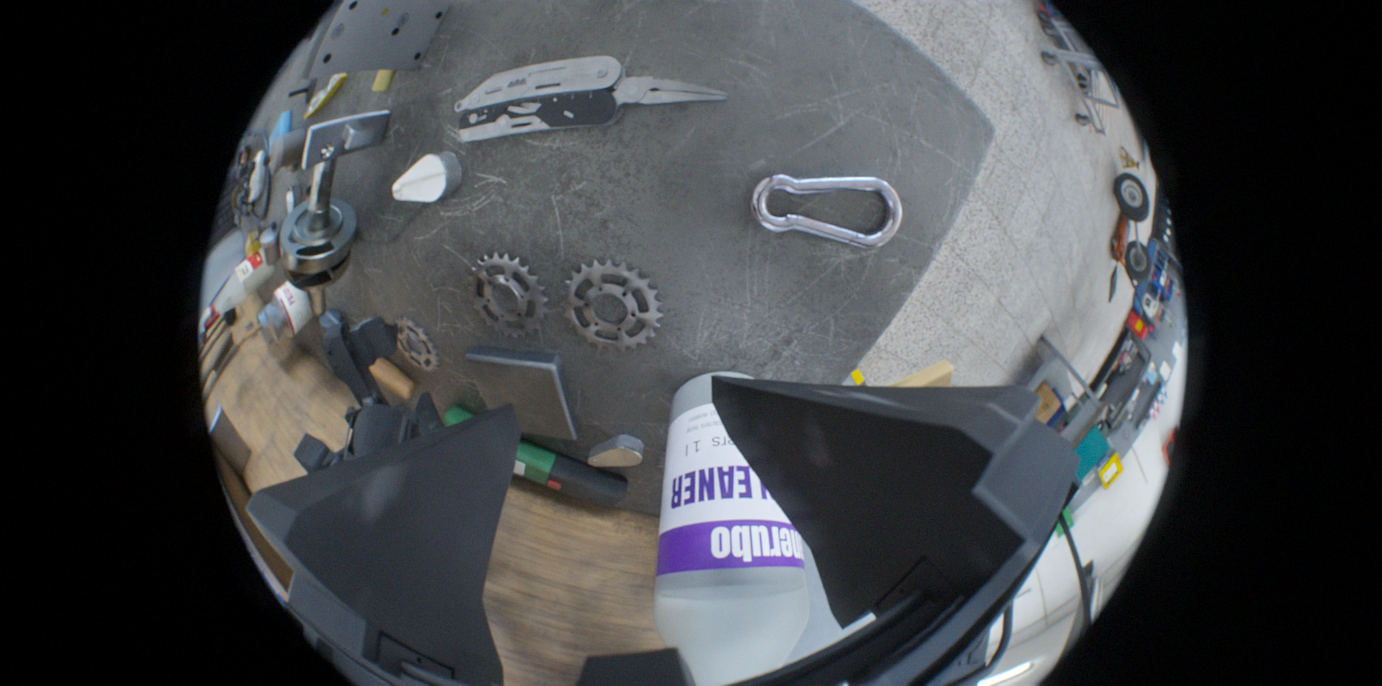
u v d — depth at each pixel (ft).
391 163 0.416
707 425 0.619
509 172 0.484
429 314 0.682
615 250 0.591
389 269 0.589
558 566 0.946
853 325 0.681
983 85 1.681
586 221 0.554
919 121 0.390
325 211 0.322
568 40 0.334
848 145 0.449
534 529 1.033
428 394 0.741
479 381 0.758
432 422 0.669
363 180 0.417
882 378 4.649
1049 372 3.757
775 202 0.528
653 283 0.633
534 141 0.453
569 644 0.676
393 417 0.422
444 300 0.656
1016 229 2.825
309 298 0.606
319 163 0.198
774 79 0.389
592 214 0.546
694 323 0.689
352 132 0.222
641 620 0.873
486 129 0.391
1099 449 1.560
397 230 0.525
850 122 0.421
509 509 1.050
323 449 0.278
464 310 0.675
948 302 3.730
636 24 0.326
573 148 0.468
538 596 0.800
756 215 0.516
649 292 0.631
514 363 0.712
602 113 0.394
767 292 0.639
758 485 0.497
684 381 0.792
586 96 0.374
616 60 0.342
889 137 0.425
